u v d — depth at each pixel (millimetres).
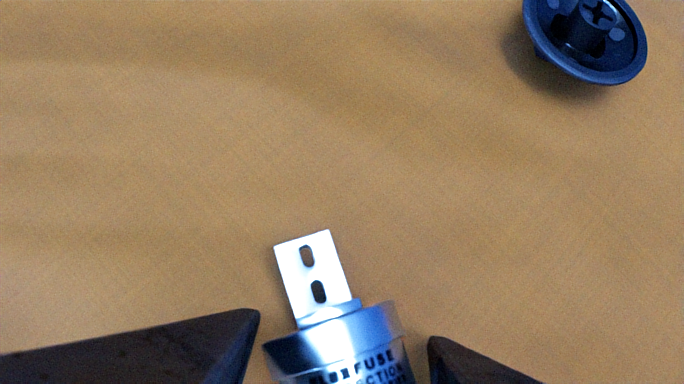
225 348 69
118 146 117
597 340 112
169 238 111
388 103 129
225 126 122
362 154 123
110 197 113
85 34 128
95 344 60
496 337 110
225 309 106
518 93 134
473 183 123
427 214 119
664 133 136
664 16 154
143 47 128
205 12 134
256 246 112
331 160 121
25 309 101
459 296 113
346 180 120
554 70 139
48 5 130
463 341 109
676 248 123
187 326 77
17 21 128
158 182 115
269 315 107
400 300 111
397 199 120
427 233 117
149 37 129
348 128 125
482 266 116
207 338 73
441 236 117
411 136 126
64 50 125
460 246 117
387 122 127
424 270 114
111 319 103
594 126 133
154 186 115
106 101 121
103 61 125
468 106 131
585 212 123
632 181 128
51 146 115
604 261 119
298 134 123
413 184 121
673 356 112
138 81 124
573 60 128
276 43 132
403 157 124
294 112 125
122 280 106
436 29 139
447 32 139
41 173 113
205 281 108
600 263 119
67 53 125
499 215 121
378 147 124
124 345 62
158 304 105
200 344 69
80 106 120
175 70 126
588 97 137
